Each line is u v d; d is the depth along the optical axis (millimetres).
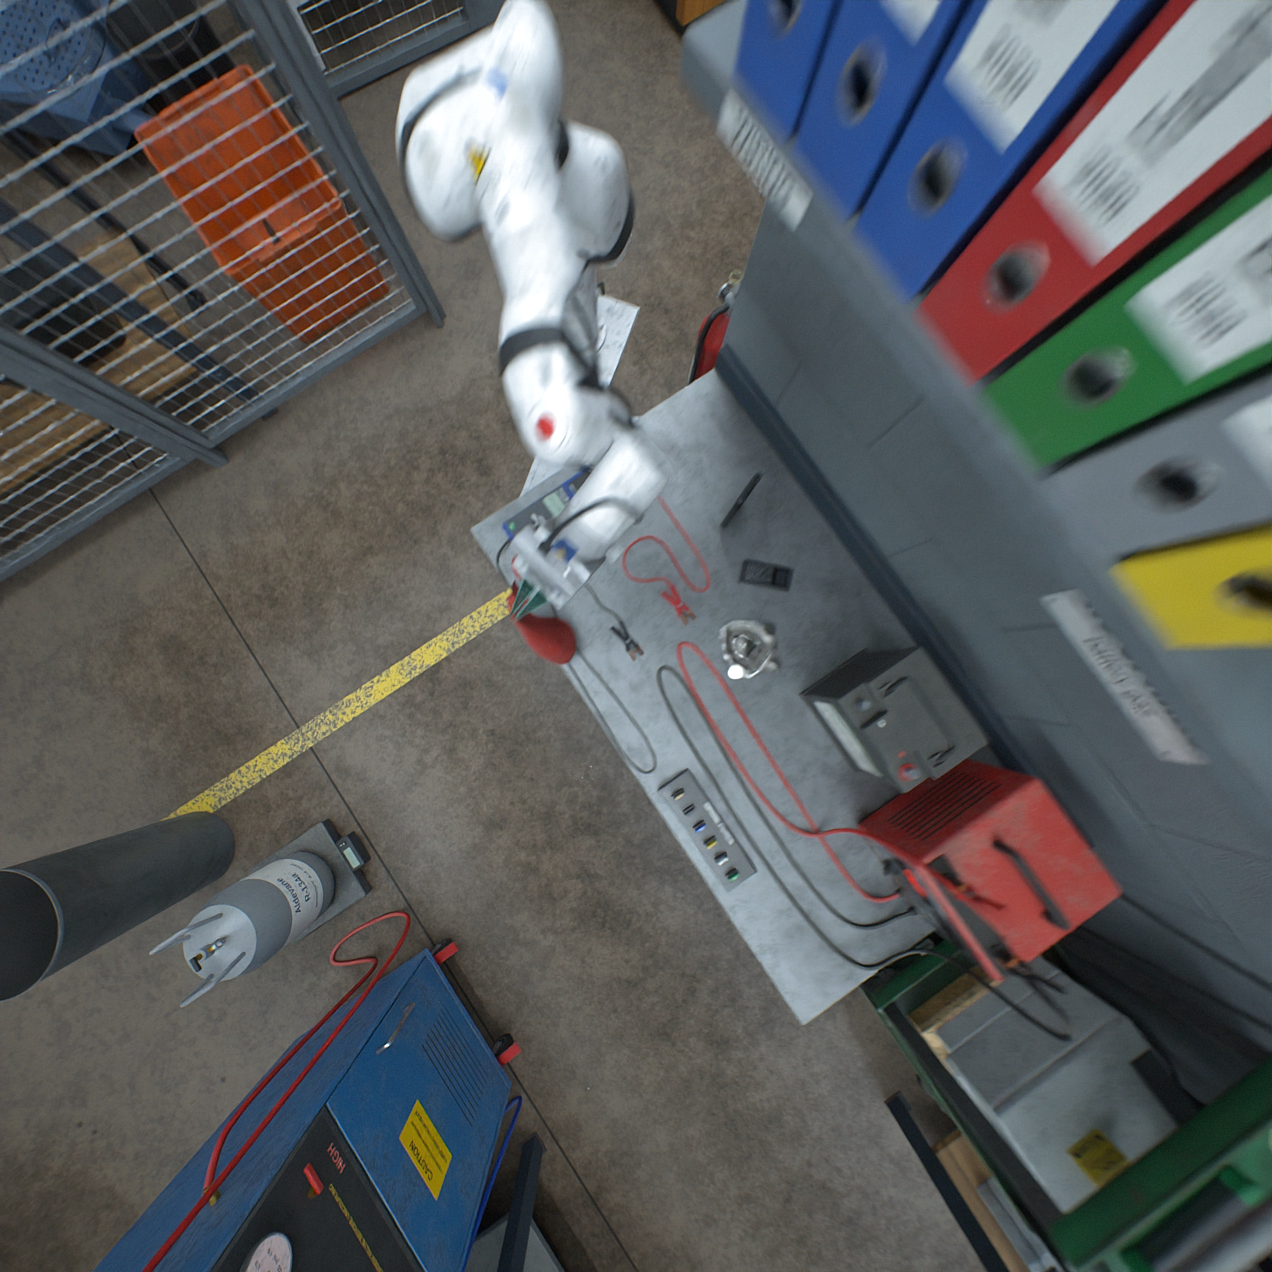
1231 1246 485
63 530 1508
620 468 460
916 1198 1460
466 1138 1128
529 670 1582
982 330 320
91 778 1561
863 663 887
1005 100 245
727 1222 1457
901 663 772
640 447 465
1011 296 353
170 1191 950
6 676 1587
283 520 1622
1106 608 349
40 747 1569
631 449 455
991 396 341
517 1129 1479
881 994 1060
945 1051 1015
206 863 1432
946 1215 1456
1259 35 177
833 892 929
